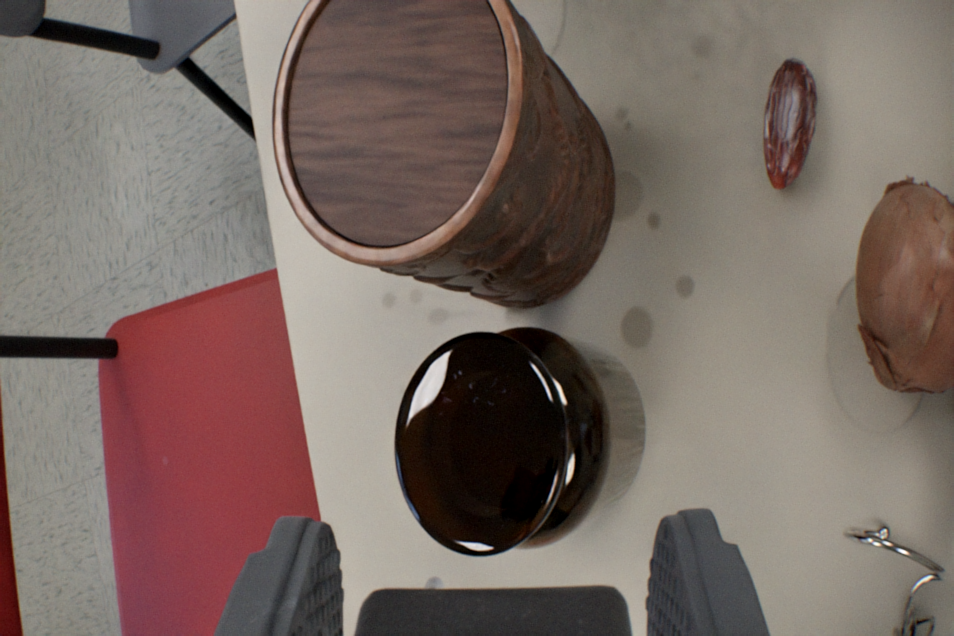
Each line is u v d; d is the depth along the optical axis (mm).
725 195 344
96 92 1647
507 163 248
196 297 882
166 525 891
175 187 1509
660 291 360
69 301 1655
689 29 353
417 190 264
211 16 891
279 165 290
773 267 332
